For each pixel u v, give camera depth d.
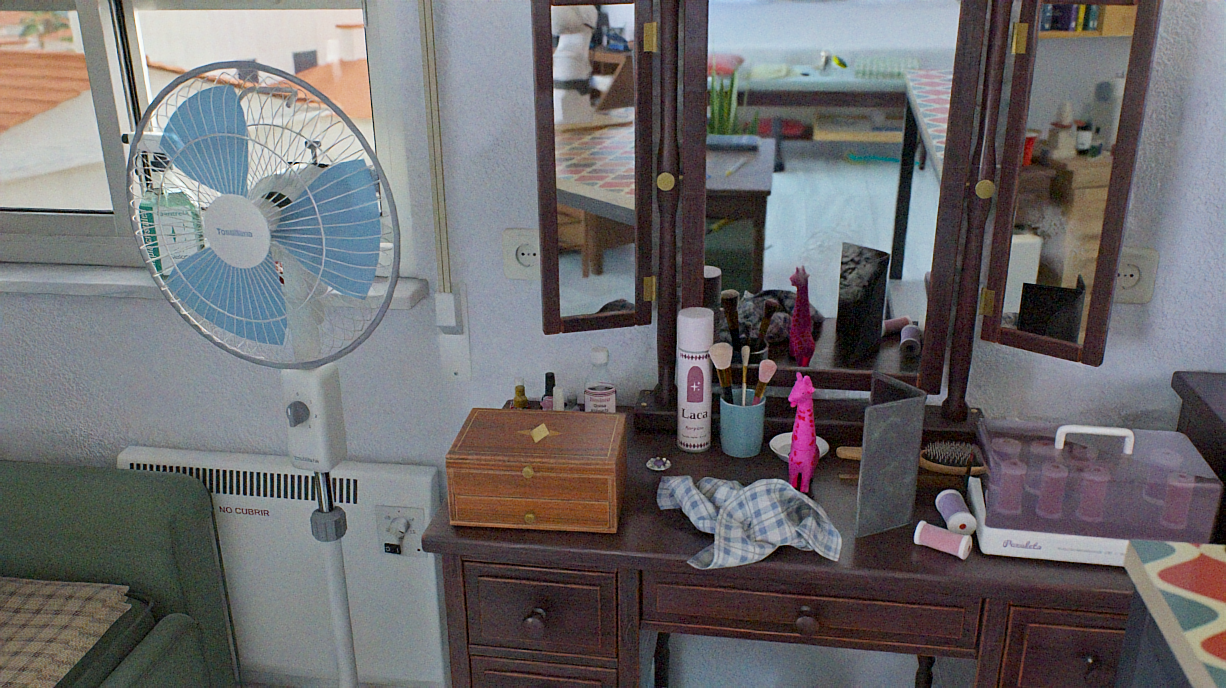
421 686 1.920
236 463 1.831
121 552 1.708
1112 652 1.243
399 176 1.656
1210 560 0.958
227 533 1.862
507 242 1.650
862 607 1.290
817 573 1.255
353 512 1.801
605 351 1.564
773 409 1.602
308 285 1.476
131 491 1.703
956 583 1.229
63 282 1.718
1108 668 1.219
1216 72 1.408
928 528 1.283
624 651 1.366
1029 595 1.219
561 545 1.306
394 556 1.820
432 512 1.788
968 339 1.511
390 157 1.647
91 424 1.921
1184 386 1.496
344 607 1.668
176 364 1.844
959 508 1.315
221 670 1.867
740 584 1.314
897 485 1.310
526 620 1.324
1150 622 0.955
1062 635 1.246
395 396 1.795
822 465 1.500
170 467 1.846
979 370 1.610
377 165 1.293
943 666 1.558
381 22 1.573
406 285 1.676
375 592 1.854
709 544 1.303
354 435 1.837
